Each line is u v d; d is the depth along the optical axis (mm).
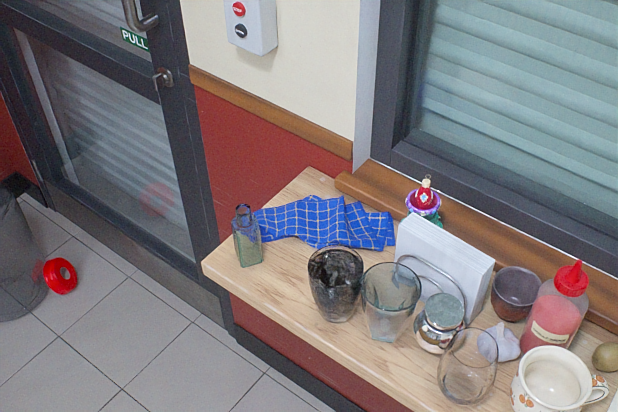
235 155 1432
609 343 951
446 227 1127
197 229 1777
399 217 1161
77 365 2017
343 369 1731
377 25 1044
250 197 1499
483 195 1125
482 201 1135
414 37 1056
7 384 1970
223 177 1520
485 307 1051
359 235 1144
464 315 1018
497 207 1121
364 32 1021
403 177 1212
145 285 2230
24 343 2071
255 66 1208
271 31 1098
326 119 1174
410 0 997
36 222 2430
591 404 933
